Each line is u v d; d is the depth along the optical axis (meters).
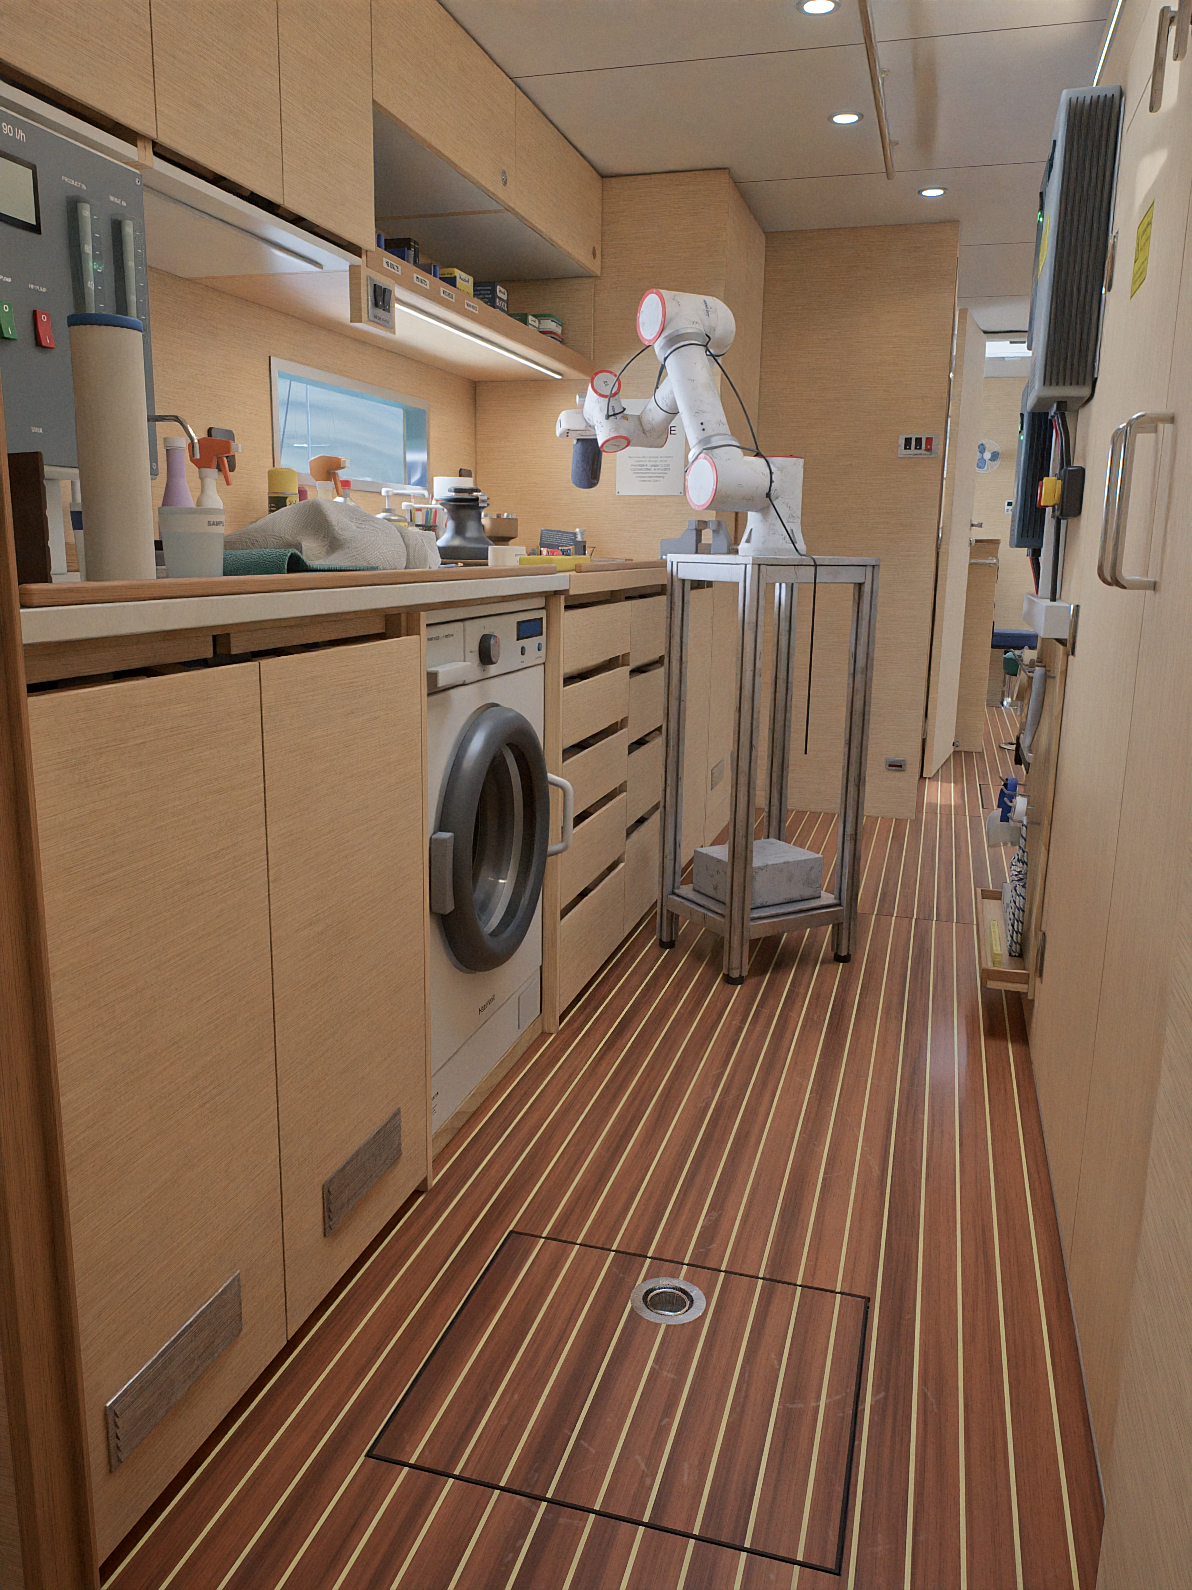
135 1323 1.114
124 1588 1.104
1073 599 2.169
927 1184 1.828
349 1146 1.517
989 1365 1.425
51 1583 0.953
